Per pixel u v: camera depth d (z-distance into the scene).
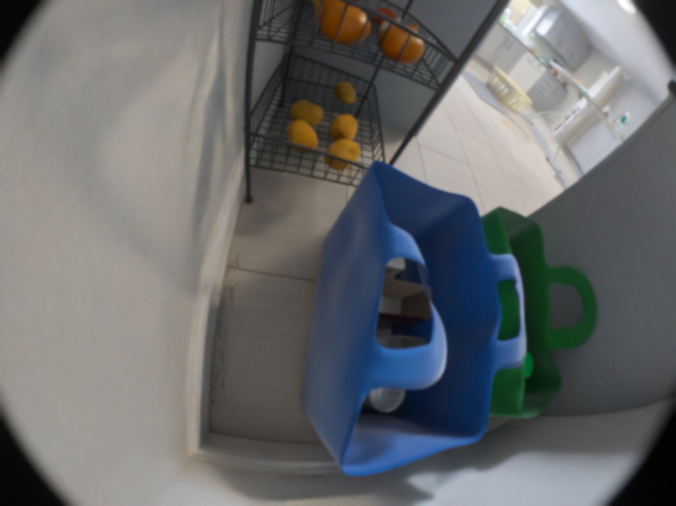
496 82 1.891
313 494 0.202
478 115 1.345
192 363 0.309
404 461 0.179
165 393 0.205
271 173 0.637
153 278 0.198
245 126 0.363
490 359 0.271
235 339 0.444
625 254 0.224
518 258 0.493
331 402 0.242
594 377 0.226
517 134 1.562
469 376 0.288
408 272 0.540
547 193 1.273
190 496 0.126
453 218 0.428
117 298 0.131
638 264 0.185
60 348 0.057
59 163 0.056
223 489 0.169
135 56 0.085
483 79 2.152
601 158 1.744
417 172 0.814
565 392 0.288
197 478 0.174
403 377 0.221
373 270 0.297
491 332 0.298
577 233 0.372
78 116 0.060
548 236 0.467
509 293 0.349
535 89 2.678
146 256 0.180
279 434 0.378
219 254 0.430
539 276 0.410
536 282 0.412
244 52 0.297
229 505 0.137
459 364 0.324
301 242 0.579
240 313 0.469
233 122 0.384
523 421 0.342
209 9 0.137
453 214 0.425
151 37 0.089
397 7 0.410
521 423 0.336
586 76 1.848
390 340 0.443
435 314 0.308
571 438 0.159
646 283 0.155
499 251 0.384
